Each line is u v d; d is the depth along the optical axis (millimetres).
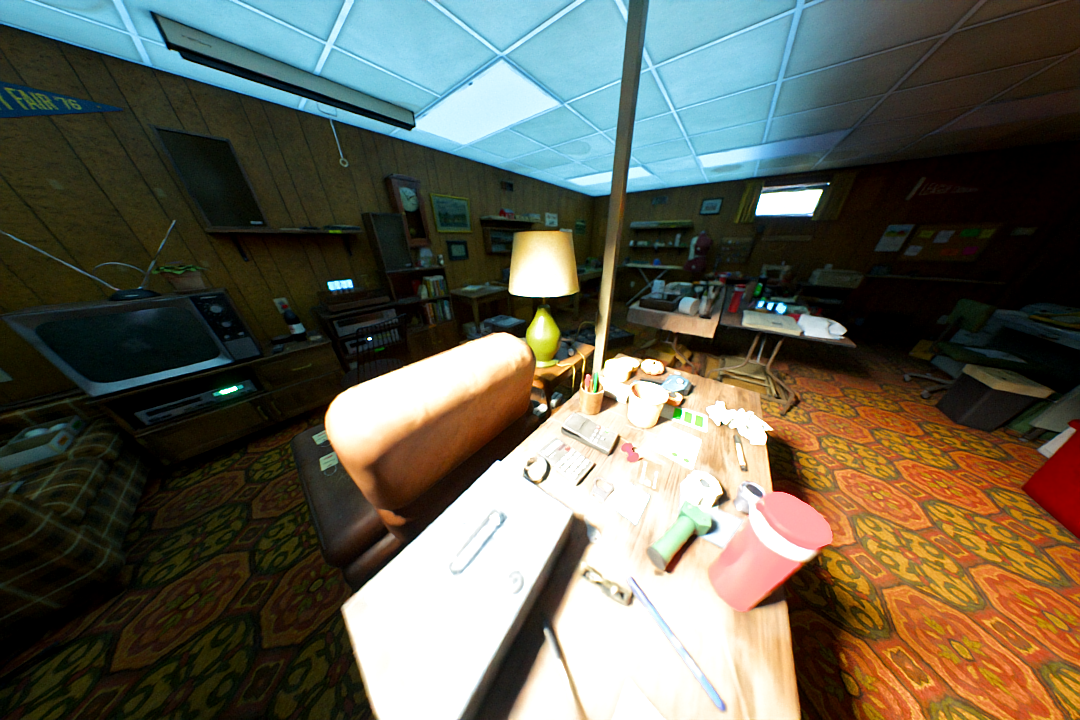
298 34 1012
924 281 2781
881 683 690
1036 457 1417
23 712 645
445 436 518
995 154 2253
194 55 987
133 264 1266
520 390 707
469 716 255
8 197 994
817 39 1058
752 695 287
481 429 631
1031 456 1424
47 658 735
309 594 892
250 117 1432
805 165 2816
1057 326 1537
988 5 885
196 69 1187
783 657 314
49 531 730
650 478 569
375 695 290
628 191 4419
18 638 773
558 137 2115
